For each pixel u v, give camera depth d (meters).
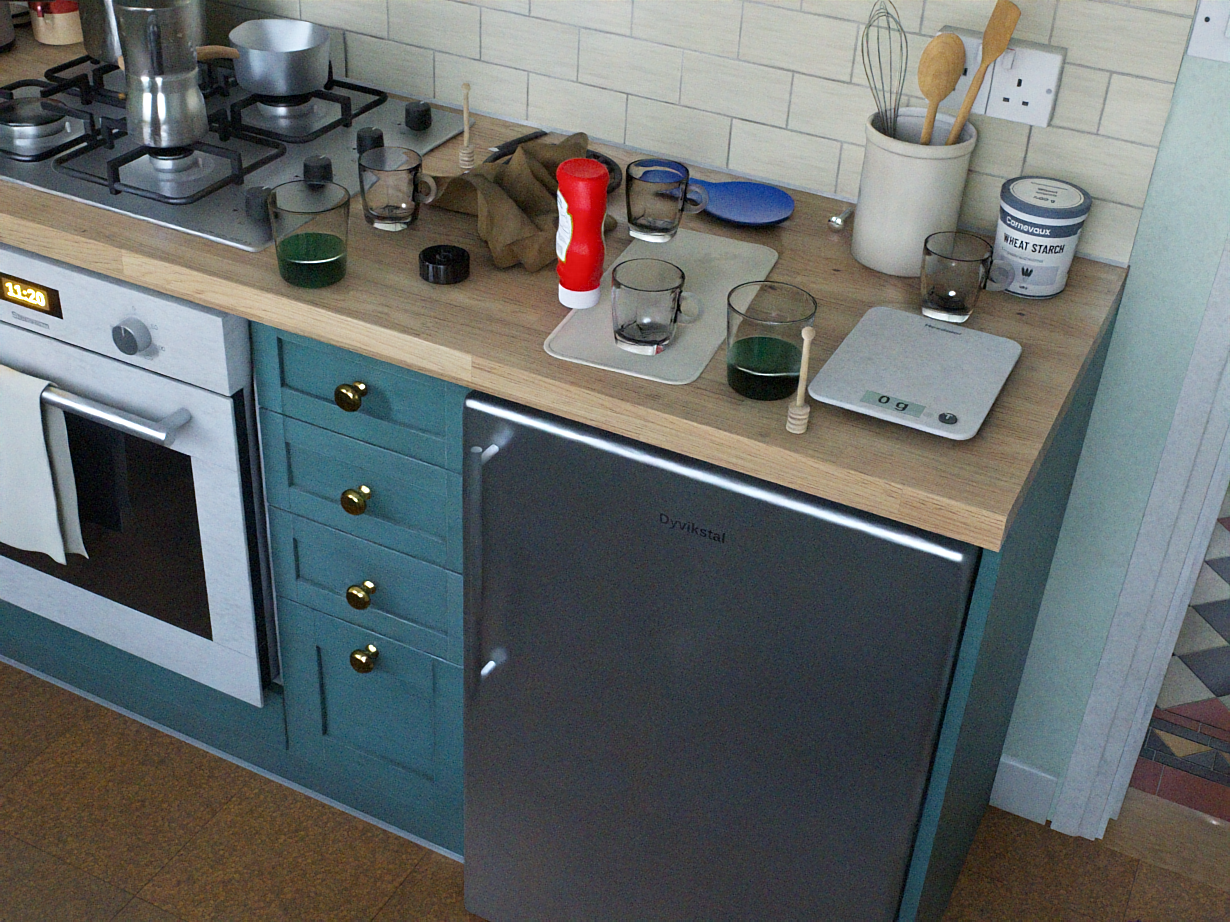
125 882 2.087
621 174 1.916
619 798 1.772
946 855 1.853
